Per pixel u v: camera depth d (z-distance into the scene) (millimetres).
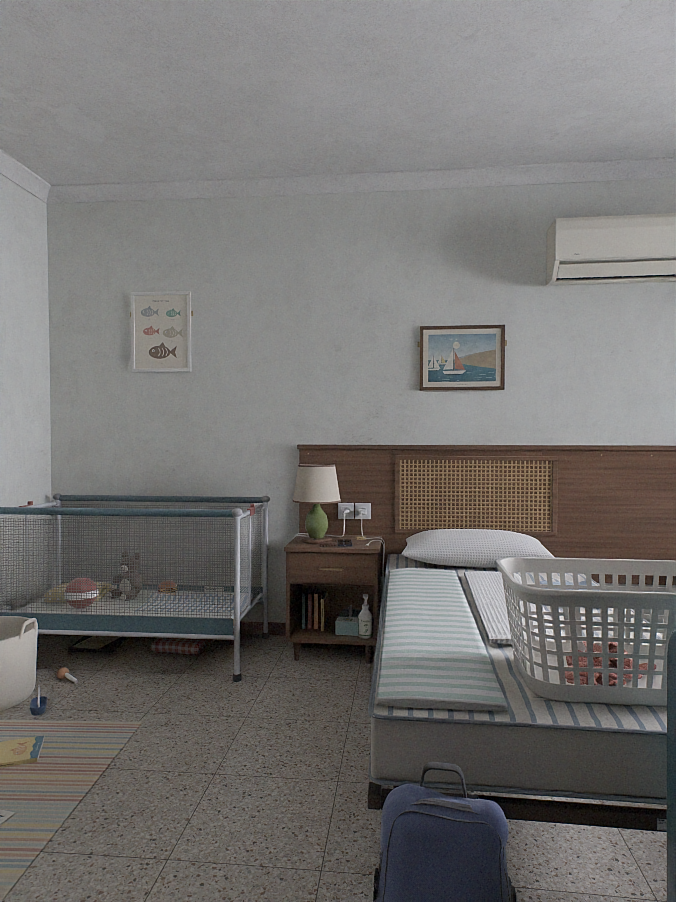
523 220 3203
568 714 1398
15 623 2792
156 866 1601
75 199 3445
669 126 2764
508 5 1987
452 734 1390
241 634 3412
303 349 3343
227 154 3017
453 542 2854
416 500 3279
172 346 3412
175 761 2101
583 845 1686
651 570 1728
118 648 3197
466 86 2434
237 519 2751
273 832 1731
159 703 2547
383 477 3295
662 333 3146
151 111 2626
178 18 2048
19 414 3231
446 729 1391
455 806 1204
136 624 2824
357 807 1844
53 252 3478
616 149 2976
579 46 2195
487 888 1168
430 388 3260
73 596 2952
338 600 3333
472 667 1628
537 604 1426
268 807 1844
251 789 1936
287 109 2602
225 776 2009
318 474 3020
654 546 3158
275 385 3365
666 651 1404
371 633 2994
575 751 1362
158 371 3416
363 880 1549
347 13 2020
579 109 2611
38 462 3398
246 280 3366
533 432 3226
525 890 1521
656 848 1680
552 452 3198
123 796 1904
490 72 2343
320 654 3104
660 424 3159
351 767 2061
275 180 3281
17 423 3214
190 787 1948
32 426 3342
